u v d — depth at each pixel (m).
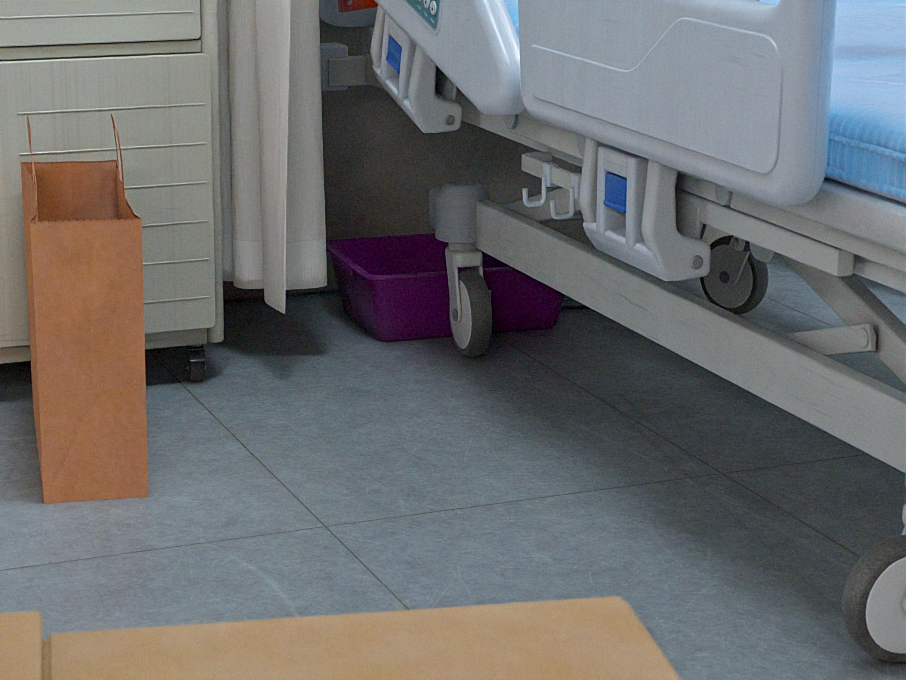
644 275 2.953
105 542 2.649
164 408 3.210
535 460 2.984
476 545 2.652
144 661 1.121
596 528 2.716
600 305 3.057
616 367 3.459
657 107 2.366
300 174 3.370
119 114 3.155
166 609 2.439
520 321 3.665
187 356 3.360
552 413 3.205
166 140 3.195
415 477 2.906
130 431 2.788
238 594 2.485
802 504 2.815
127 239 2.719
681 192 2.533
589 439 3.081
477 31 2.830
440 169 3.964
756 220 2.375
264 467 2.941
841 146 2.166
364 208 3.923
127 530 2.692
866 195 2.132
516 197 4.042
